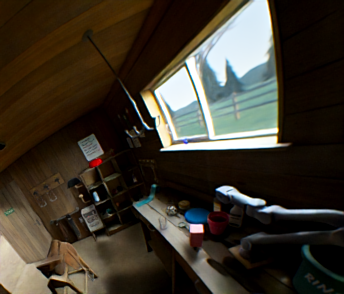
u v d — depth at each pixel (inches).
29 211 109.08
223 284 12.90
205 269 17.46
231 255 14.80
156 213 43.40
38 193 108.46
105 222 112.49
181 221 32.12
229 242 16.67
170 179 47.86
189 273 23.38
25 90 28.29
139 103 38.78
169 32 11.41
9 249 215.81
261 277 8.76
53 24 11.50
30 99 34.06
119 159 88.58
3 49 13.08
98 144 86.94
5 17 8.20
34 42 14.08
